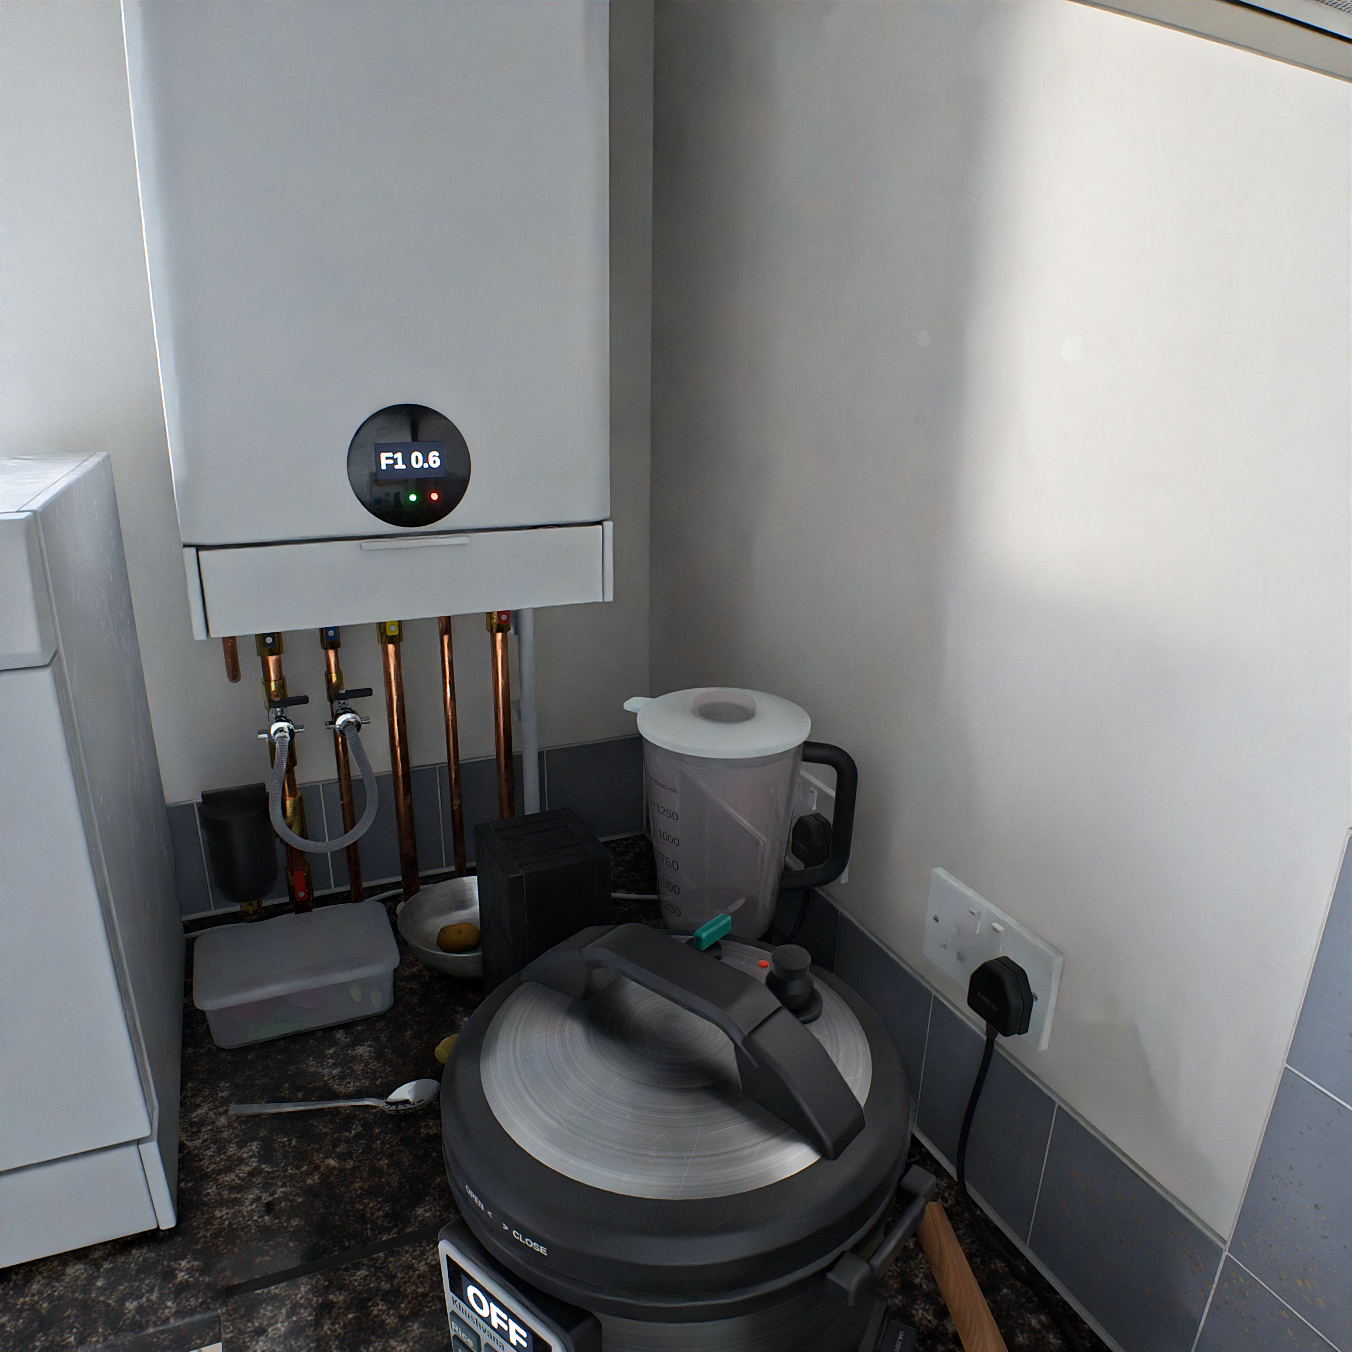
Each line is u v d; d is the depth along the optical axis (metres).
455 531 0.933
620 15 1.128
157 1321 0.693
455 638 1.272
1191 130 0.536
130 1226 0.750
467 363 0.867
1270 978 0.557
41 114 0.924
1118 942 0.662
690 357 1.165
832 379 0.900
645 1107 0.560
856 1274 0.516
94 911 0.669
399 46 0.767
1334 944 0.510
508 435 0.901
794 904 1.072
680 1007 0.646
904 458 0.817
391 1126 0.895
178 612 1.119
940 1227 0.659
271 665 1.081
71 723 0.658
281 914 1.237
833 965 1.010
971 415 0.736
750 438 1.055
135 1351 0.687
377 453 0.853
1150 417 0.590
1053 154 0.630
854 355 0.864
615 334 1.242
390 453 0.858
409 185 0.803
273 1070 0.961
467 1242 0.561
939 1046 0.854
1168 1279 0.638
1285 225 0.495
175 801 1.180
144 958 0.822
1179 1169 0.631
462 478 0.893
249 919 1.223
